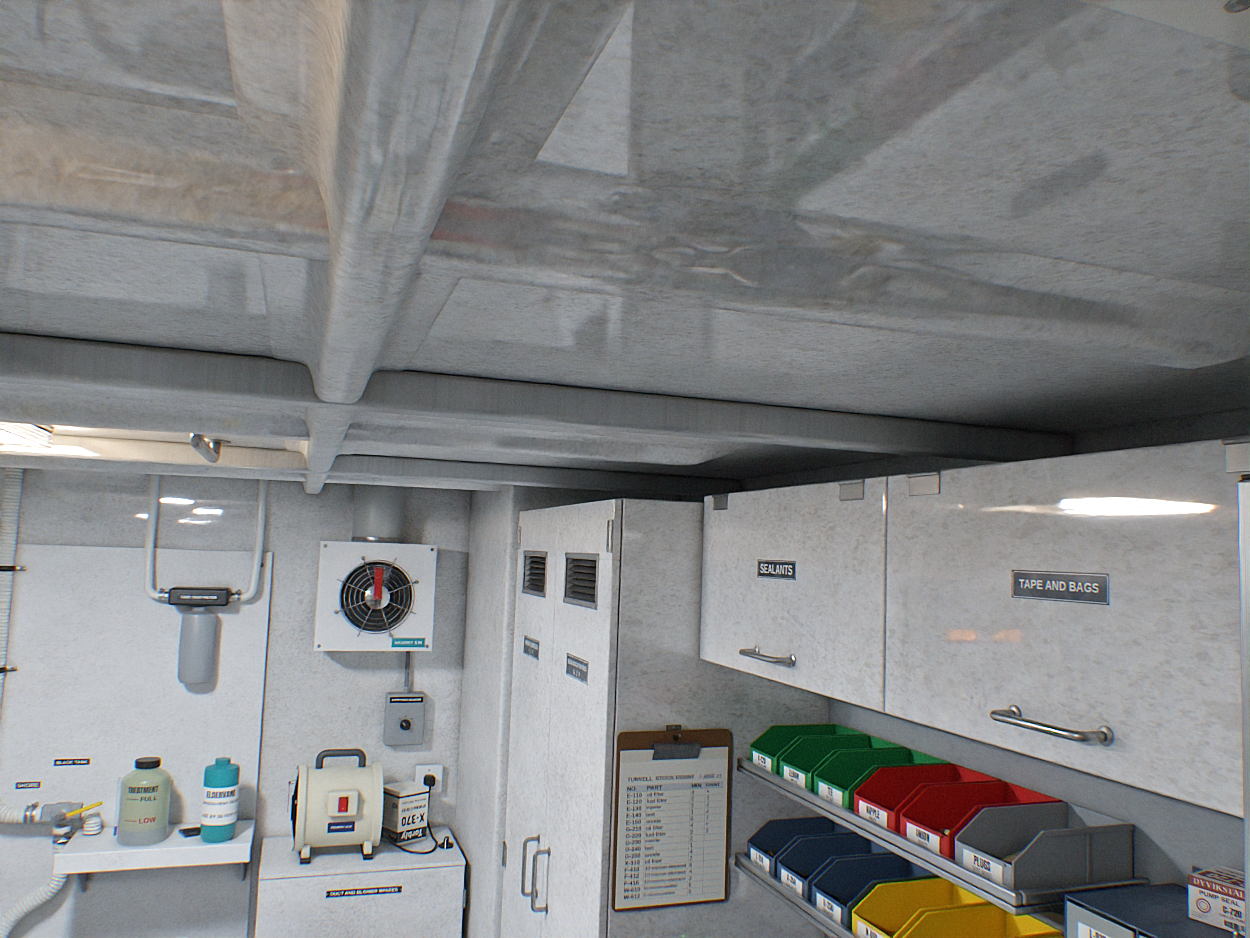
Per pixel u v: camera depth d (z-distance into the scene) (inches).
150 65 15.06
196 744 109.35
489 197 19.75
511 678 98.35
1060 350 27.35
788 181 18.82
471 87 12.03
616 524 69.00
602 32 13.47
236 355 38.32
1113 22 12.92
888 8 12.80
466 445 60.34
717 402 45.24
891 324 24.99
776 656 58.94
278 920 99.14
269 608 113.72
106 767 106.15
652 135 16.97
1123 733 34.10
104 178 17.82
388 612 112.61
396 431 58.52
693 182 19.05
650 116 16.23
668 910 68.17
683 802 68.56
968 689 42.07
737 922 69.87
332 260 20.38
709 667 70.56
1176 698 32.14
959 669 42.72
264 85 15.37
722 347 34.05
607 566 69.49
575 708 74.98
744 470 82.29
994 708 40.44
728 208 20.22
